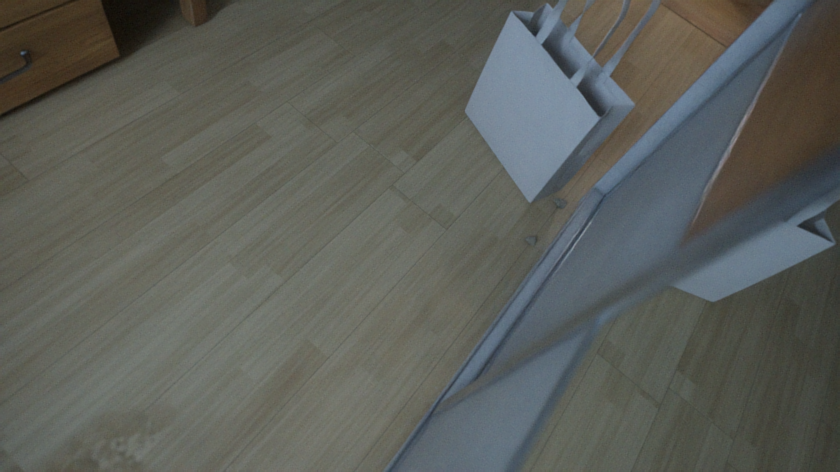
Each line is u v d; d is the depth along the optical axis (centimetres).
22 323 98.5
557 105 121.8
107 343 100.3
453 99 156.1
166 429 95.6
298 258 118.6
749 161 53.7
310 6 161.2
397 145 142.1
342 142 138.1
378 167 136.9
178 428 96.1
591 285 76.9
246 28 150.1
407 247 127.0
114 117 125.2
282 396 103.2
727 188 53.6
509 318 114.3
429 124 148.8
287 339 109.0
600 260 84.4
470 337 119.2
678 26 207.1
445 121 150.9
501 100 137.8
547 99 123.8
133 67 133.7
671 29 204.8
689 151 84.9
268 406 101.7
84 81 128.1
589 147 128.1
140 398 97.0
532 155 134.7
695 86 106.3
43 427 91.2
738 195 49.2
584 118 115.6
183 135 127.3
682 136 101.6
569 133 120.8
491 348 109.7
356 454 101.2
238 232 118.2
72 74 123.3
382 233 127.2
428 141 145.5
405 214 131.6
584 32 189.6
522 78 128.5
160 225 114.6
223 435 97.3
